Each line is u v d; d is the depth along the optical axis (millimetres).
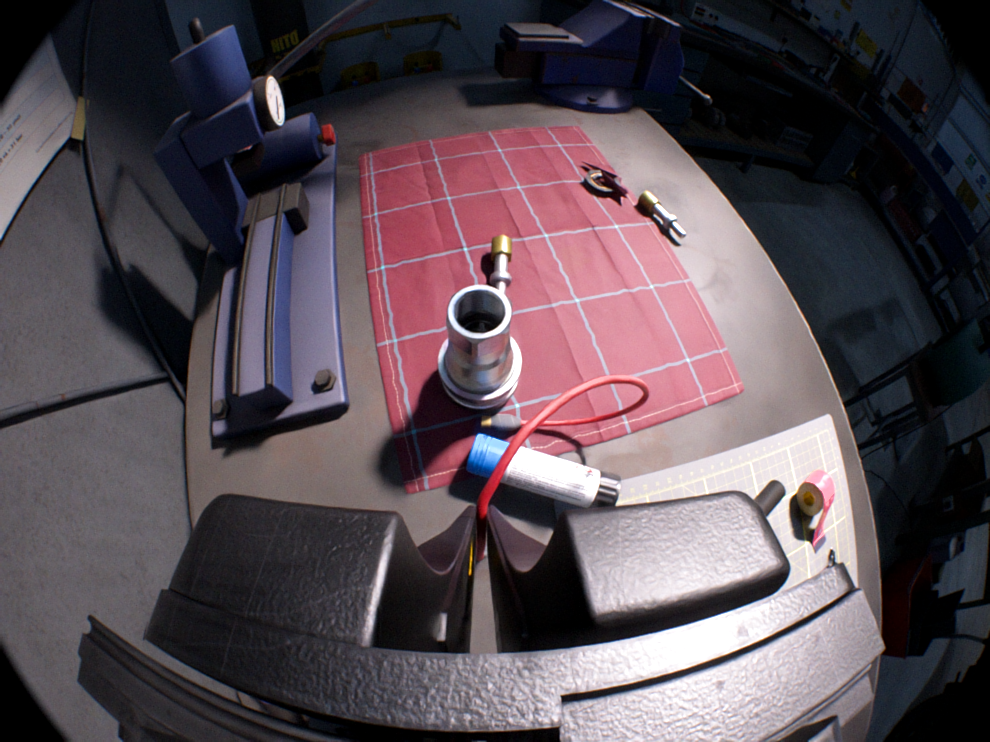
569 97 416
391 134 385
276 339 227
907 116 1038
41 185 76
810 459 246
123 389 215
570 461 246
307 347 254
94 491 149
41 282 104
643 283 305
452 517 229
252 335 222
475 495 235
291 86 1083
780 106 1761
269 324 220
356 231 317
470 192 339
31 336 96
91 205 155
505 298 189
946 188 965
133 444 216
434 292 291
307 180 330
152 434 249
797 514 227
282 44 871
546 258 309
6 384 66
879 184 2011
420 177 347
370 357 269
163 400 279
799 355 289
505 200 336
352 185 344
